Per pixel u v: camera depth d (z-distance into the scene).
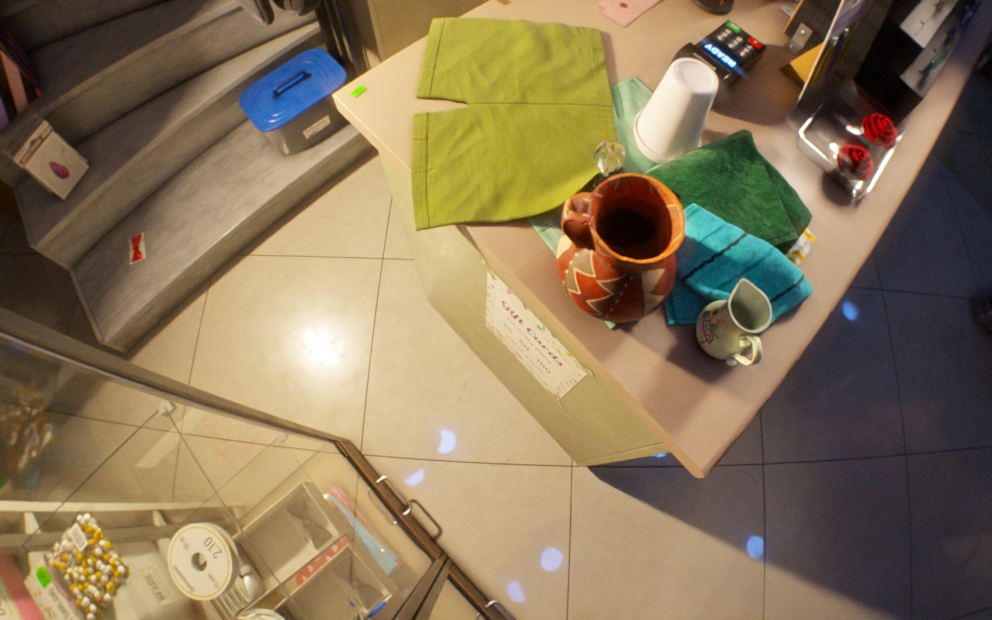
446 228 0.768
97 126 1.314
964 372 1.457
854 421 1.402
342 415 1.392
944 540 1.264
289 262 1.540
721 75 0.603
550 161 0.606
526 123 0.625
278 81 1.397
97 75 1.158
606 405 0.725
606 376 0.542
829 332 1.498
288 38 1.434
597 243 0.439
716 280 0.534
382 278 1.528
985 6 0.843
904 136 0.661
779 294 0.538
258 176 1.478
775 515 1.312
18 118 1.110
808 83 0.609
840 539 1.282
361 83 0.653
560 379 0.834
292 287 1.513
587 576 1.262
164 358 1.429
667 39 0.697
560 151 0.612
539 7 0.711
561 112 0.633
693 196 0.553
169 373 1.414
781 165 0.625
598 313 0.504
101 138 1.313
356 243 1.564
